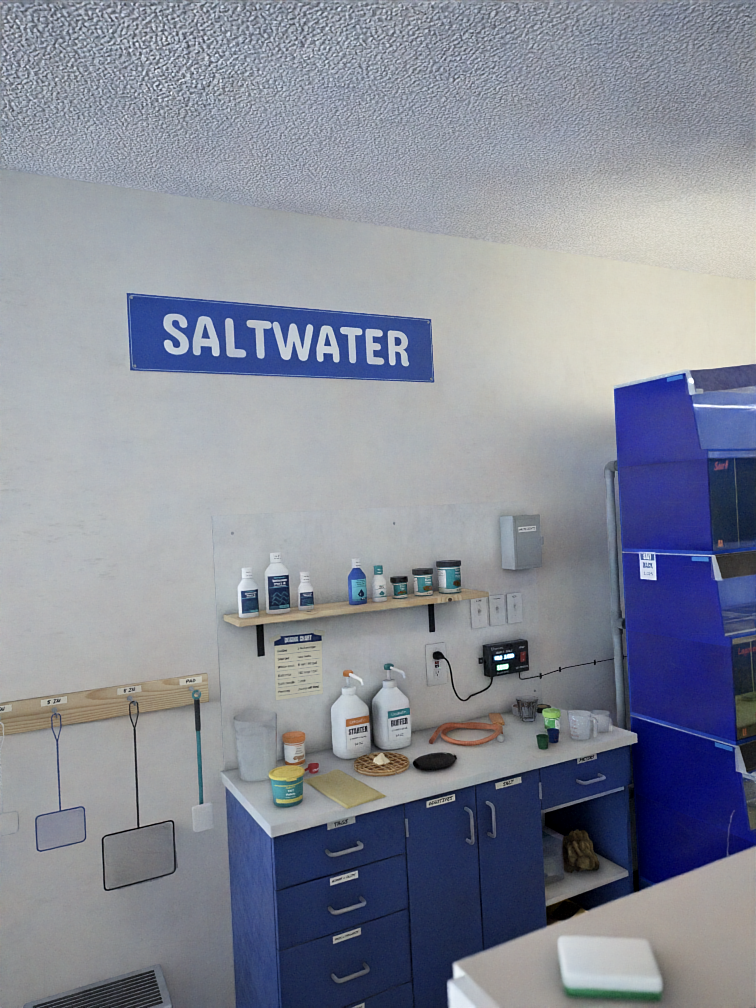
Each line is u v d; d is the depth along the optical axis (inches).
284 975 77.23
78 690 86.14
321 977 79.11
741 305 141.77
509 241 115.22
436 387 109.73
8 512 83.29
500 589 113.33
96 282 88.23
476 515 111.66
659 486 98.63
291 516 98.09
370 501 104.22
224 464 94.77
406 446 107.13
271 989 79.59
